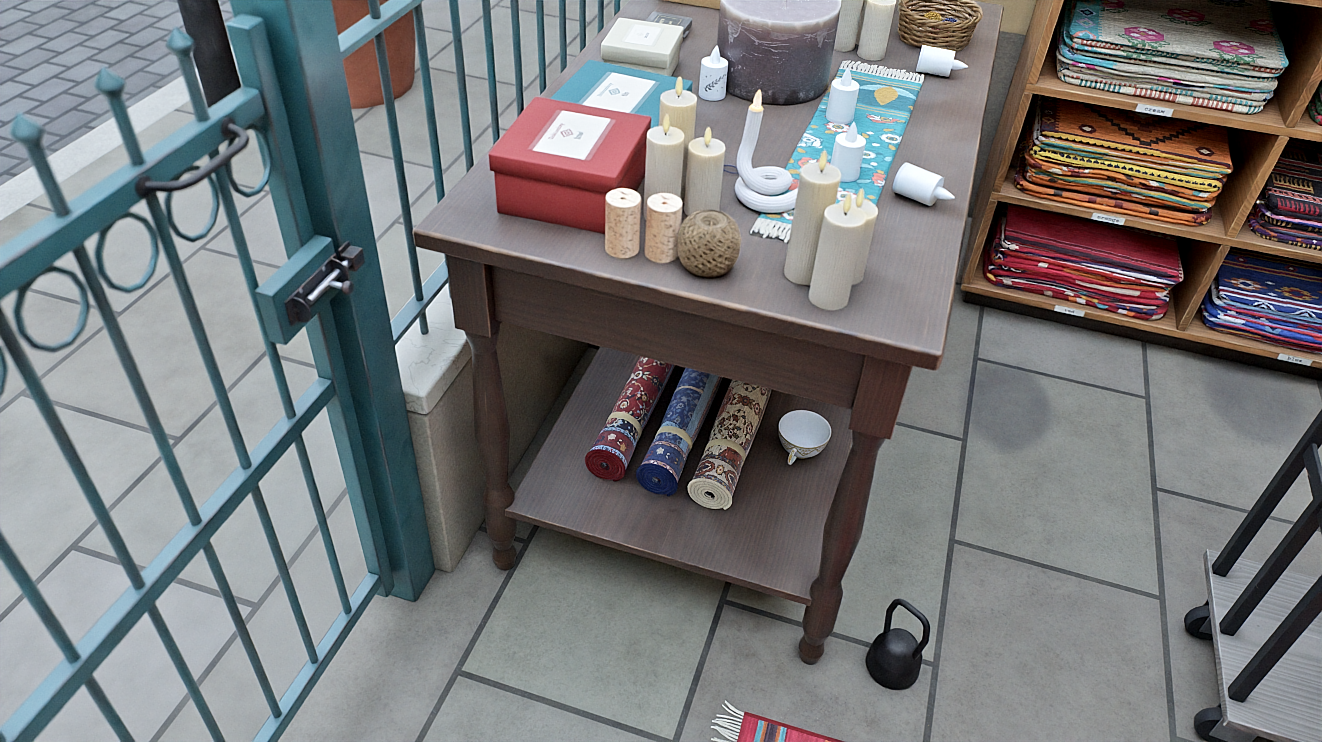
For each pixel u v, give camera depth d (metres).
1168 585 1.924
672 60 1.691
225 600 1.290
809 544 1.714
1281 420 2.294
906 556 1.944
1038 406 2.290
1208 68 2.011
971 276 2.462
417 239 1.334
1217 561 1.773
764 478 1.825
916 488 2.080
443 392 1.609
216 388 1.162
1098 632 1.835
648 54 1.637
